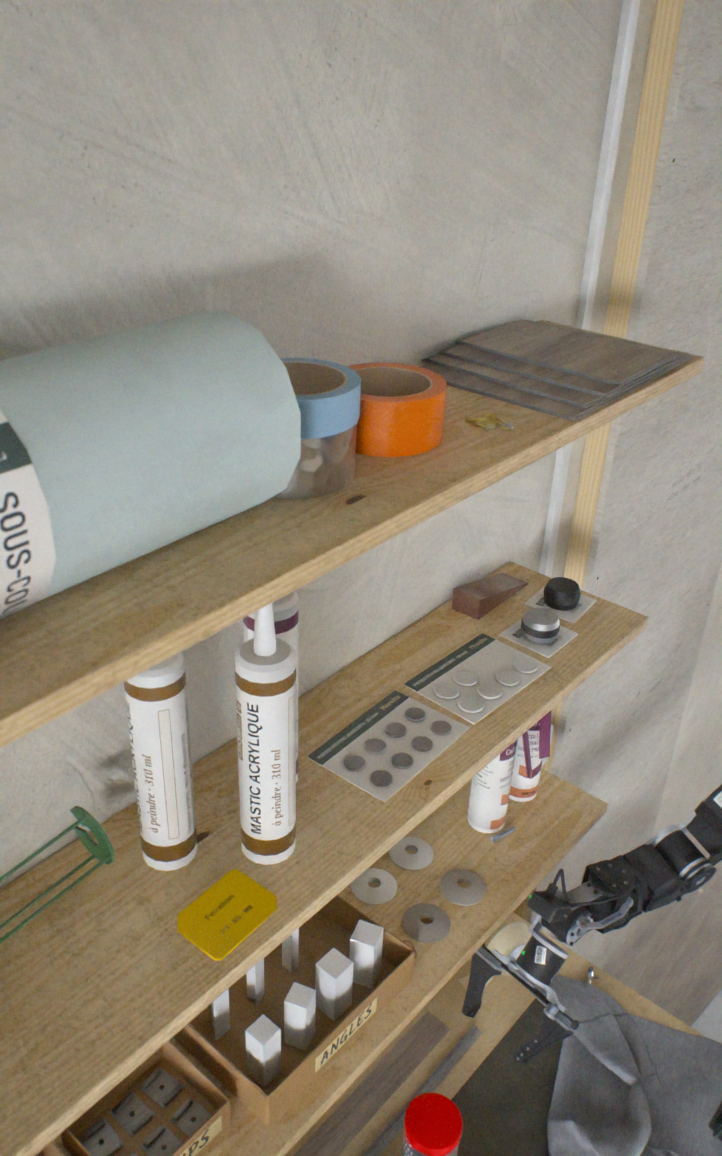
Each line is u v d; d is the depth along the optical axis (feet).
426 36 2.853
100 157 2.202
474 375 3.246
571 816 4.531
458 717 3.476
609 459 4.575
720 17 3.825
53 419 1.782
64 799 2.844
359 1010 3.470
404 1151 4.260
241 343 2.114
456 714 3.490
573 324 4.140
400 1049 4.801
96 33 2.091
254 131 2.503
